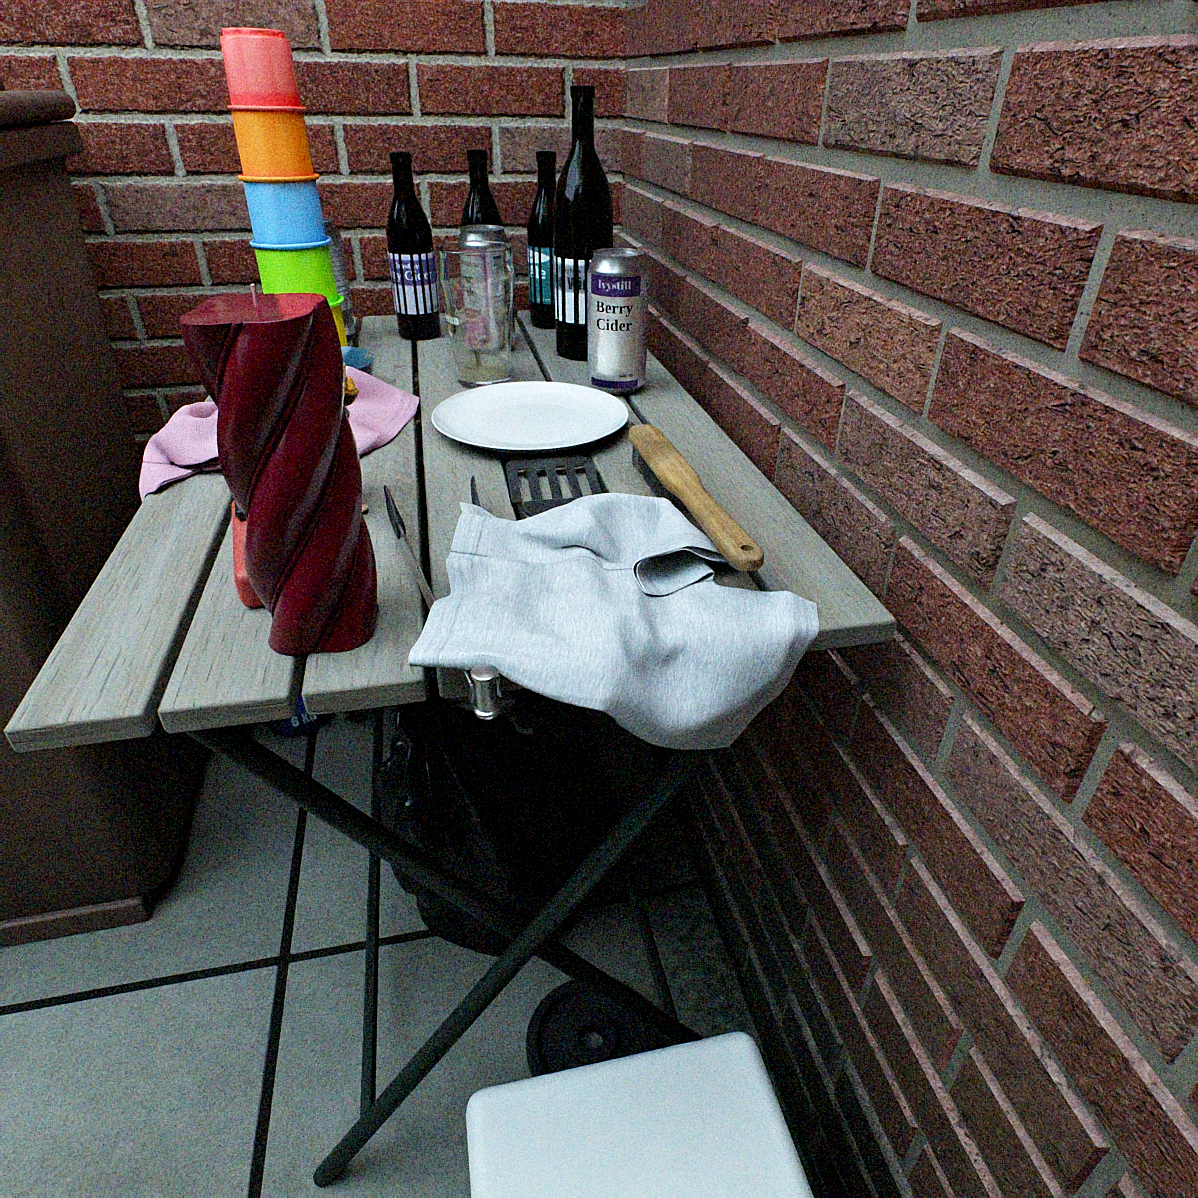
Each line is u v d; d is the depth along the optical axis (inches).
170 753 46.98
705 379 38.78
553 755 43.09
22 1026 39.88
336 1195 34.12
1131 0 14.24
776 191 28.66
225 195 45.48
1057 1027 18.79
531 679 17.96
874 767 26.28
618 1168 24.36
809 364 27.80
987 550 19.45
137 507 44.66
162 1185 34.27
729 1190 23.93
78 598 36.05
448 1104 37.30
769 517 26.23
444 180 47.60
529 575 20.85
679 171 38.54
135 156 43.56
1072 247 15.92
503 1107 25.76
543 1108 25.76
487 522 22.54
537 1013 40.31
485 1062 38.95
